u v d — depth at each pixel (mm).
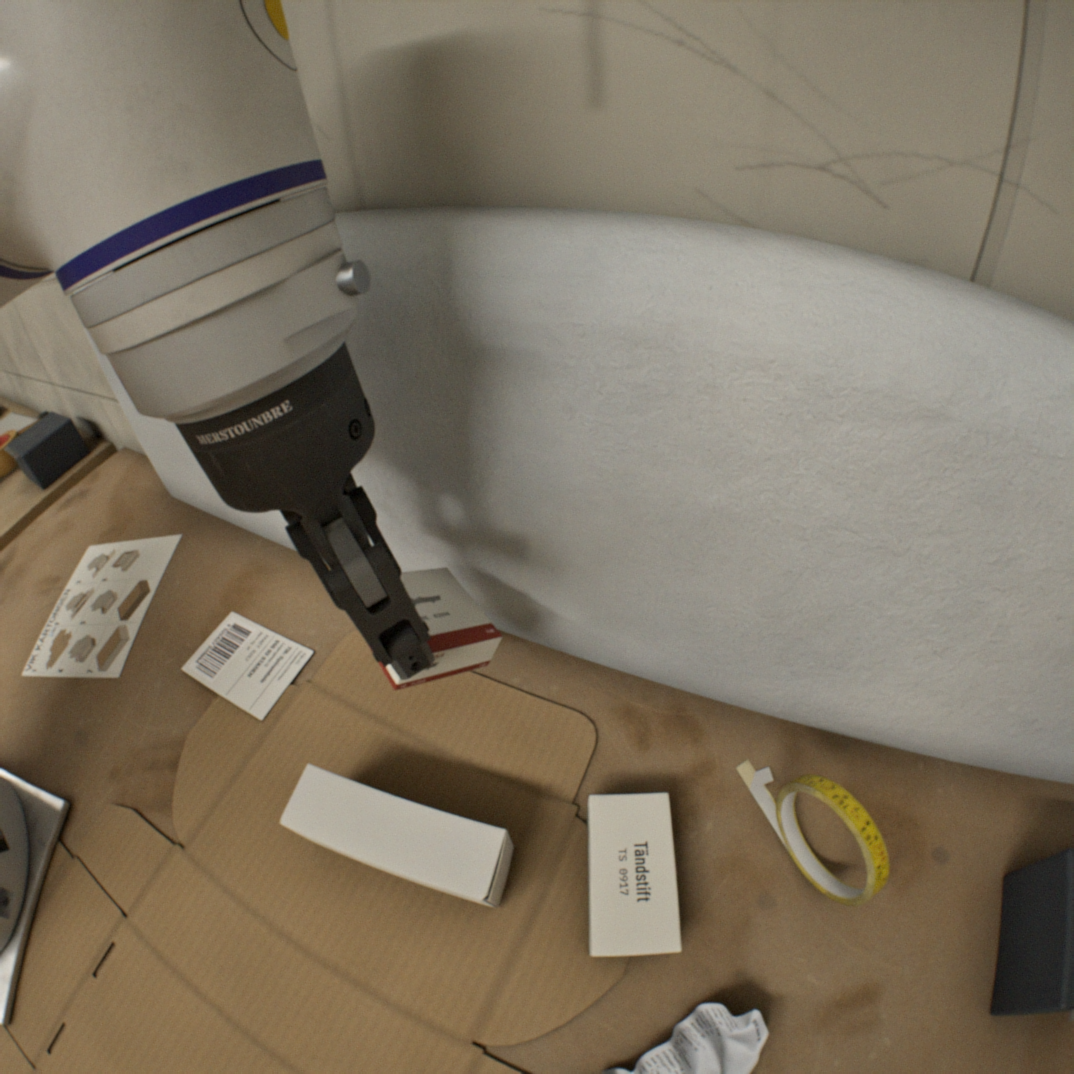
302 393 157
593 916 238
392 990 221
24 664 378
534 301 219
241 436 152
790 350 185
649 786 321
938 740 293
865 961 212
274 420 154
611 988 225
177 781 311
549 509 302
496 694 376
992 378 153
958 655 239
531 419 262
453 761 336
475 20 171
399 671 246
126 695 366
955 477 181
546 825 301
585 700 373
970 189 140
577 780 324
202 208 101
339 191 261
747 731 345
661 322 202
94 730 337
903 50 117
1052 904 163
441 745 346
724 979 221
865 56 126
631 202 211
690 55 155
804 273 177
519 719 360
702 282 190
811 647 287
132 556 497
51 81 61
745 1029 192
